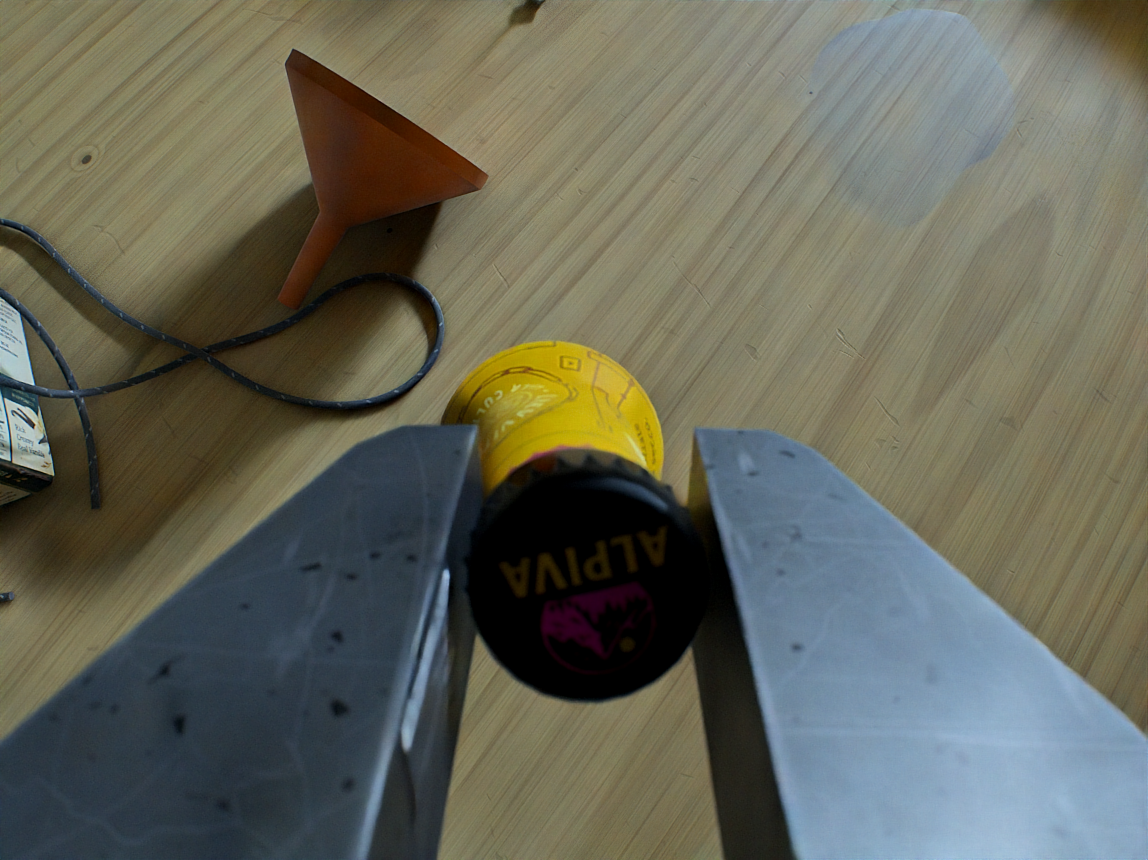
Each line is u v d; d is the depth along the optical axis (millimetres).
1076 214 429
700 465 91
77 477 349
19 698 320
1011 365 399
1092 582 370
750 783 60
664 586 76
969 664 61
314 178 343
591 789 330
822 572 72
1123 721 55
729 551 75
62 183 389
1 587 332
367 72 419
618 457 82
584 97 424
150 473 352
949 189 426
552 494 75
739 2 452
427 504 81
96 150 395
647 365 384
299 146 404
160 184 392
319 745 54
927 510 374
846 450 379
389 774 53
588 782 330
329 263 387
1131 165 443
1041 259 419
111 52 413
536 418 119
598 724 337
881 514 81
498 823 323
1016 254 418
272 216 391
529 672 76
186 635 63
